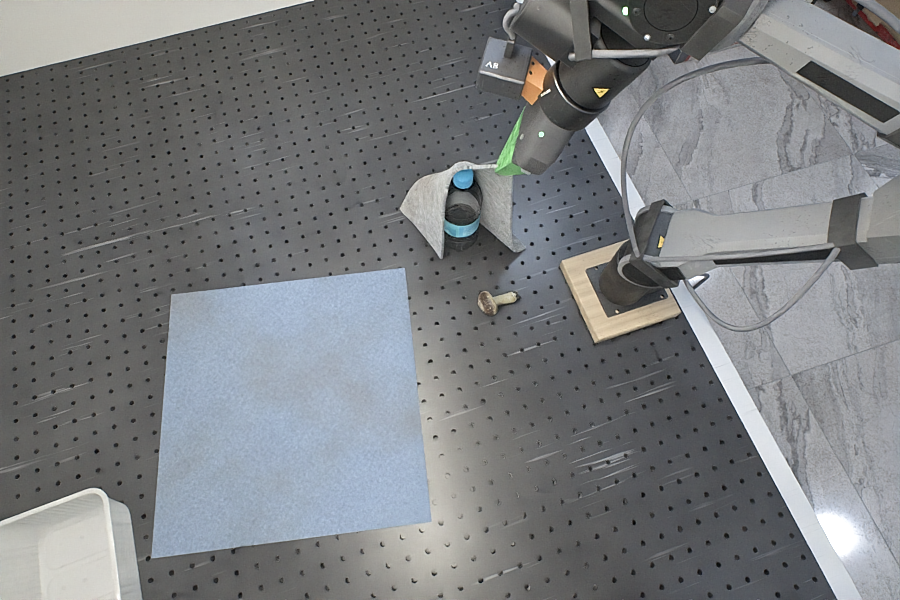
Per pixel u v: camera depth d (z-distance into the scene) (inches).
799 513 25.19
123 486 25.97
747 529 24.85
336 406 27.20
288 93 35.18
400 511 25.27
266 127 34.14
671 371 27.75
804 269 61.22
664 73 72.57
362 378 27.74
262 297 29.55
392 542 24.86
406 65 36.01
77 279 30.24
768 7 12.96
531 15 15.12
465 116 34.26
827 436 54.14
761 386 56.18
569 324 28.82
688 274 22.41
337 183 32.53
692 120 69.50
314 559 24.64
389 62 36.08
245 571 24.49
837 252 17.64
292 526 25.09
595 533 24.88
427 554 24.65
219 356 28.30
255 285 29.83
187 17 36.50
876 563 49.71
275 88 35.35
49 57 35.93
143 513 25.49
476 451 26.37
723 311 59.42
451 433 26.72
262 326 28.90
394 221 31.40
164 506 25.50
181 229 31.66
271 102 34.91
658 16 13.45
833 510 51.50
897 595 48.70
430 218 28.71
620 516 25.15
